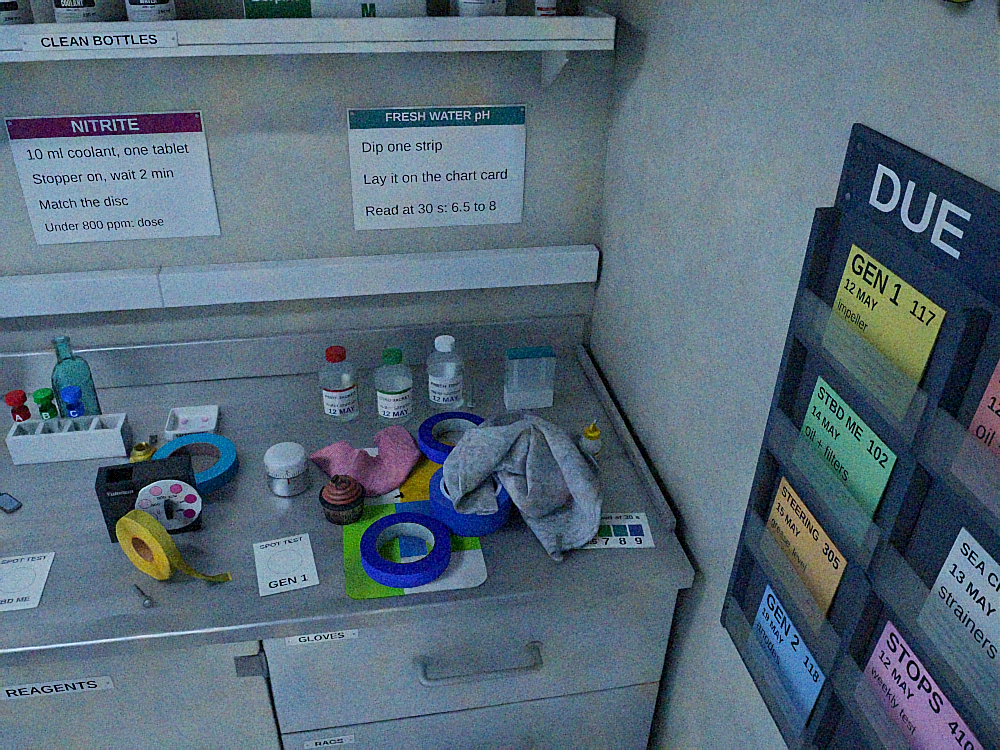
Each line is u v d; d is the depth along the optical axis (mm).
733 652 1039
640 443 1342
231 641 1005
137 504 1084
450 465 1166
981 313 558
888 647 696
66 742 1084
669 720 1295
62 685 1026
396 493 1214
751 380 940
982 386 572
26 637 969
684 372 1136
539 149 1377
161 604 1021
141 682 1050
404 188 1366
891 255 662
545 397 1410
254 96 1251
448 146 1343
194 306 1409
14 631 976
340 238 1394
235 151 1288
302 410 1397
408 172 1353
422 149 1338
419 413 1398
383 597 1041
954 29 581
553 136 1370
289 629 1012
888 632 696
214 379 1471
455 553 1110
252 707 1111
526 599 1060
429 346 1516
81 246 1320
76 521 1146
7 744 1067
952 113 591
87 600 1023
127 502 1084
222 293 1370
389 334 1488
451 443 1323
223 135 1272
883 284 671
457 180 1376
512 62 1295
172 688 1065
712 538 1081
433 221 1405
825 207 732
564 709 1237
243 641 1009
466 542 1128
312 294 1400
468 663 1142
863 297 698
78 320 1384
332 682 1113
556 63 1215
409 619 1040
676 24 1070
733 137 938
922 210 620
